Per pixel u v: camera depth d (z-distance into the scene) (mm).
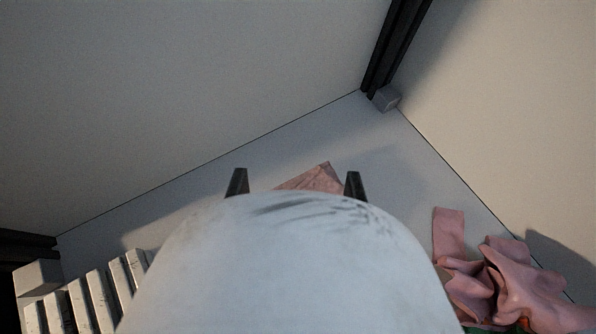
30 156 267
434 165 472
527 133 330
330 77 446
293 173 457
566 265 368
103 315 327
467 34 336
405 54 440
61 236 402
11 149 251
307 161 468
